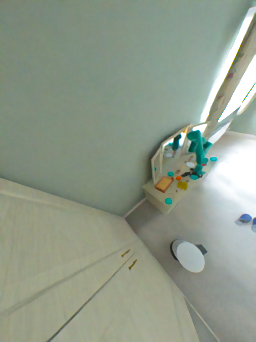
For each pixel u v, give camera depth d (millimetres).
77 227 506
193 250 1026
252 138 2254
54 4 247
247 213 1434
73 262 344
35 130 366
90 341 226
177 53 521
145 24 374
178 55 531
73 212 584
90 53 333
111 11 307
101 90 415
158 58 477
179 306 738
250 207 1471
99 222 764
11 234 264
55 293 242
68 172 554
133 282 532
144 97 559
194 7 439
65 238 394
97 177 723
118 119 544
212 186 1795
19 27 238
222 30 607
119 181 942
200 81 775
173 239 1430
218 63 775
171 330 470
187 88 732
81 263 369
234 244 1261
